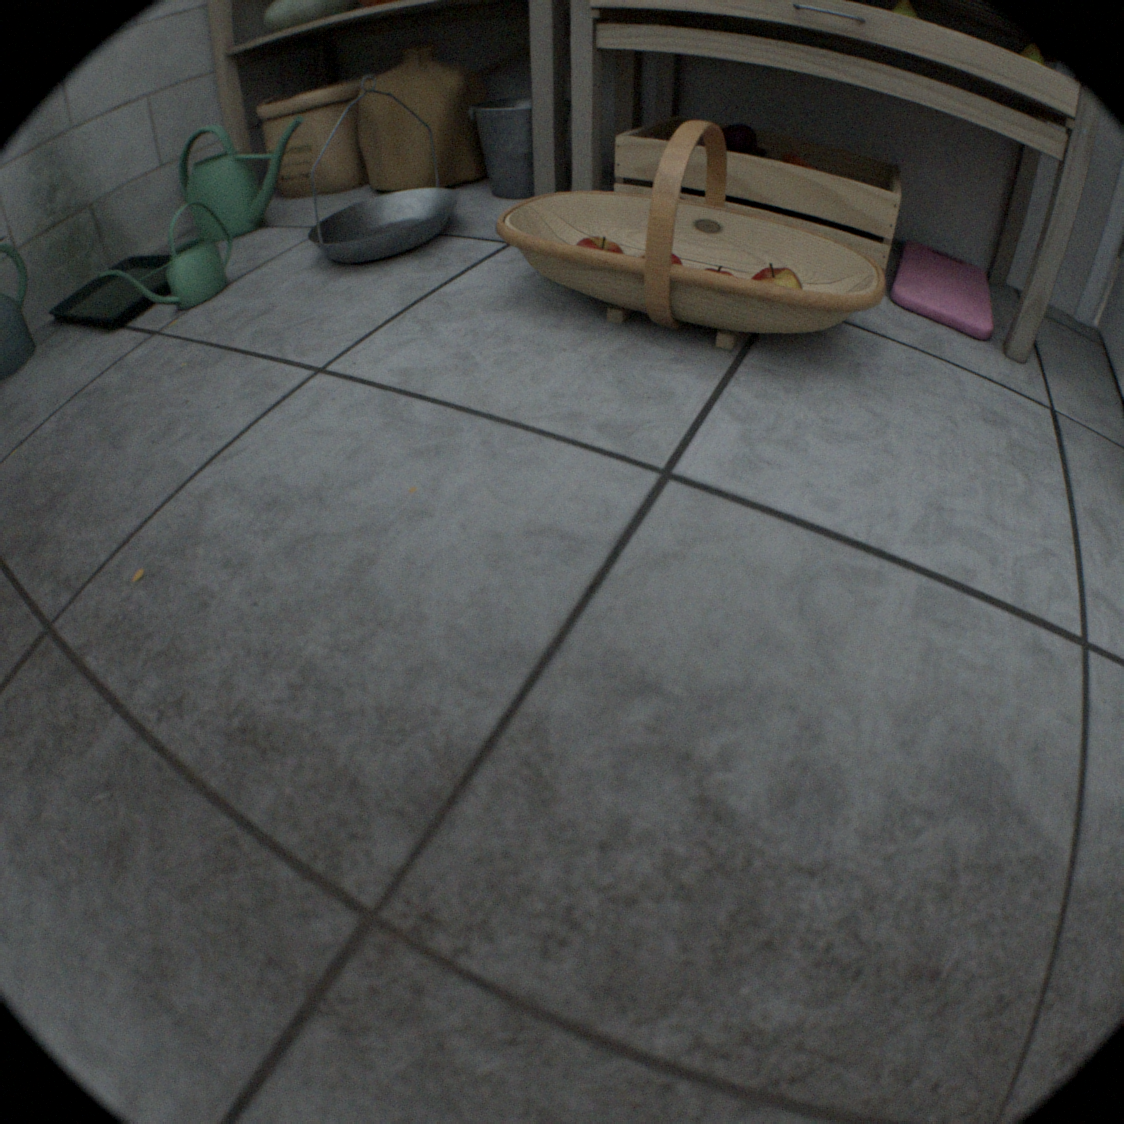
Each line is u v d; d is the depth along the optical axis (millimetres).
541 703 447
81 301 1060
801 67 645
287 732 424
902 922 330
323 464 615
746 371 718
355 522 561
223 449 645
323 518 566
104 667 455
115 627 483
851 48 834
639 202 812
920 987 296
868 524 558
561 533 550
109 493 605
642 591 510
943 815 377
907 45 519
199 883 347
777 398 683
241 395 712
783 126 1052
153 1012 275
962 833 366
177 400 719
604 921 345
